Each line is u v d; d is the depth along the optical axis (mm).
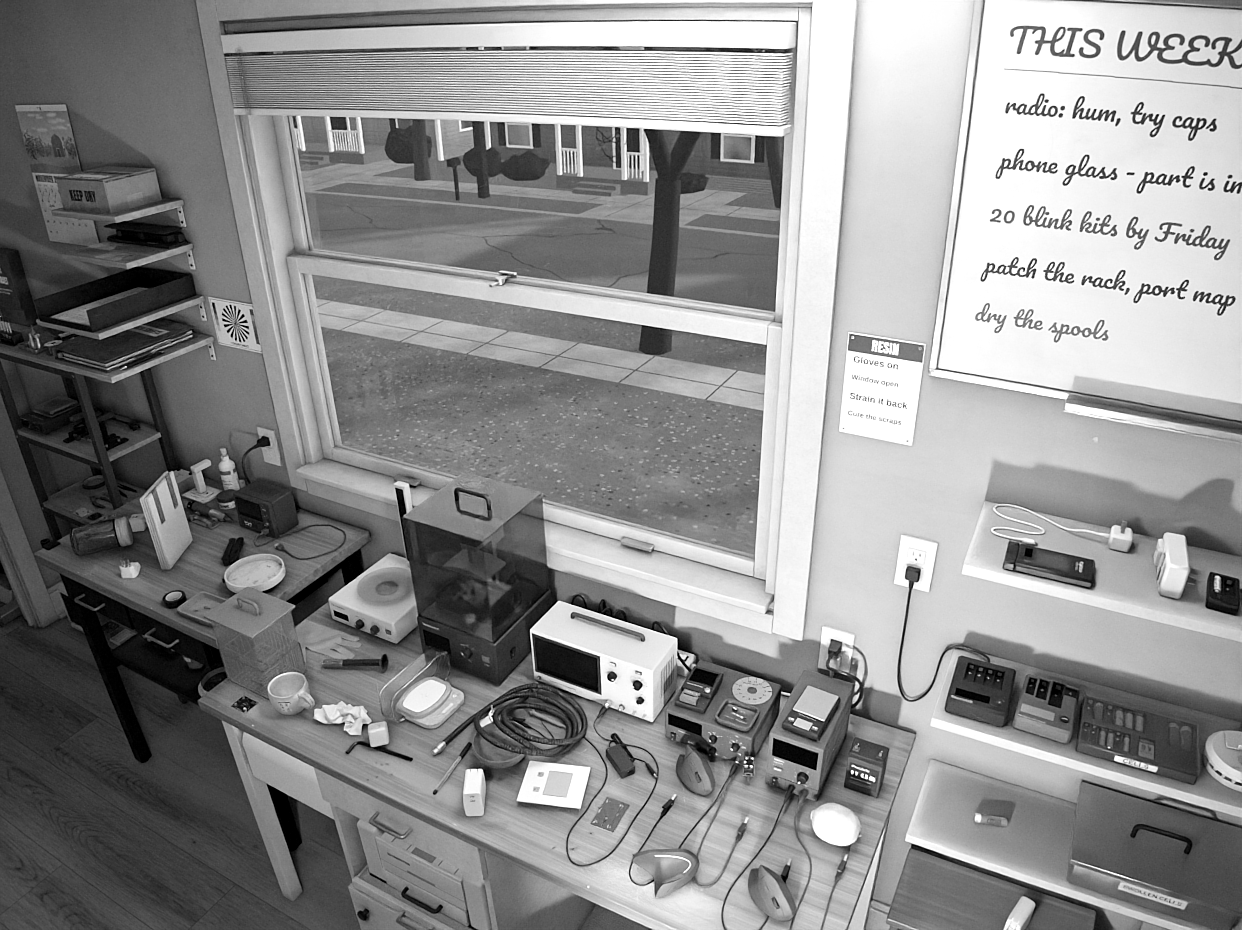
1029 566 1405
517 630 2081
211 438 2722
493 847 1669
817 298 1595
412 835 1831
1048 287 1406
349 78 1865
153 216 2409
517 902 1931
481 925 1942
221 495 2624
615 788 1792
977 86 1330
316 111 1920
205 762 2832
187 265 2425
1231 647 1509
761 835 1680
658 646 1947
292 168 2189
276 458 2591
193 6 2016
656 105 1563
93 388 2950
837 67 1409
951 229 1437
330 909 2358
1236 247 1251
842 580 1845
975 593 1711
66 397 2890
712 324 1781
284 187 2226
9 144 2609
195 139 2200
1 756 2833
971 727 1577
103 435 2675
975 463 1601
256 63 1944
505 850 1660
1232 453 1380
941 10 1315
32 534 3355
